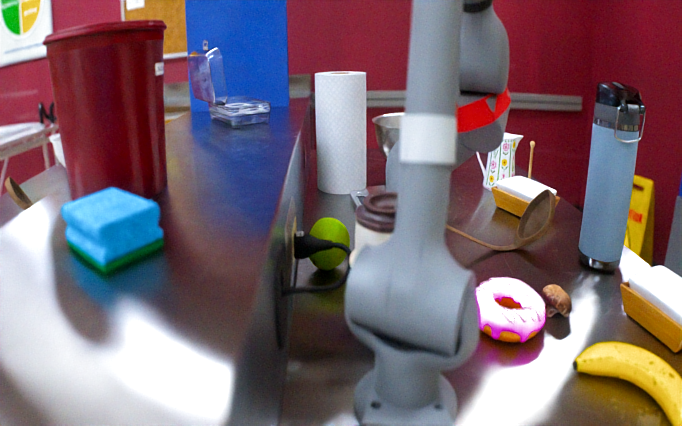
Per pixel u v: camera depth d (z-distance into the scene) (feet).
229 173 1.912
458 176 3.624
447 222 2.721
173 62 9.951
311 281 2.099
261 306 1.059
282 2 3.595
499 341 1.607
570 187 11.039
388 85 10.250
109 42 1.349
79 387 0.675
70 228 1.193
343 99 3.078
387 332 1.190
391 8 9.767
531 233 2.317
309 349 1.625
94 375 0.708
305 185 3.311
